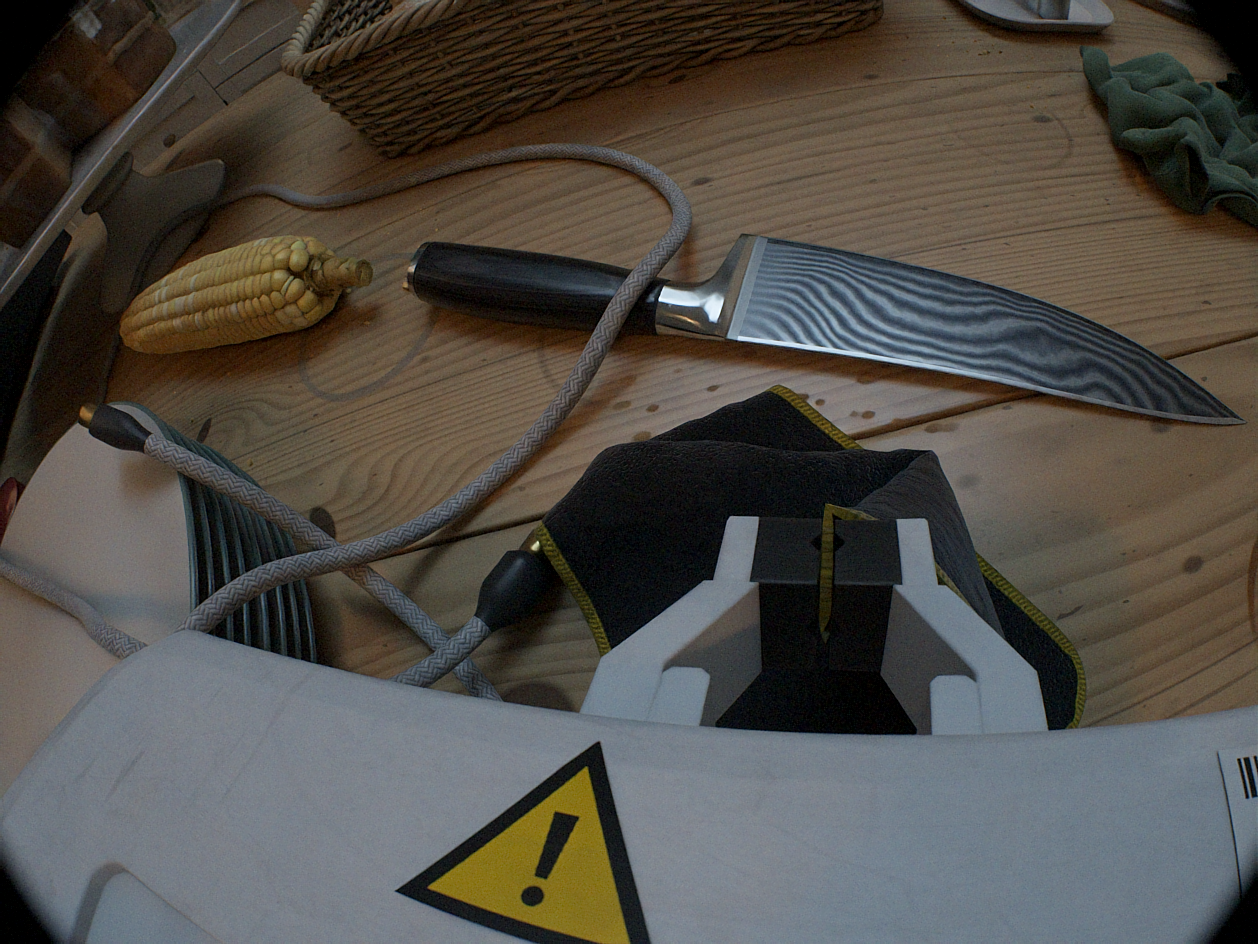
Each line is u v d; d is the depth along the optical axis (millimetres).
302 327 256
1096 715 138
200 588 152
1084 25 220
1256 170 155
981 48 240
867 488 169
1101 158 201
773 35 256
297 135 359
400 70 239
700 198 237
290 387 257
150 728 64
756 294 204
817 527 96
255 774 58
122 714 65
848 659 92
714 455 176
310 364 258
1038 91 222
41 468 195
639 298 203
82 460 191
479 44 235
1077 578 154
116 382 315
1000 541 164
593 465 184
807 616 89
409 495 219
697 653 81
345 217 295
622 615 181
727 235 226
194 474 157
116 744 61
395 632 201
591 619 183
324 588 214
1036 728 57
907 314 190
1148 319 173
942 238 204
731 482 172
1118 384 166
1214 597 136
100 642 123
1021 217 200
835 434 185
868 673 156
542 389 220
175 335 261
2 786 147
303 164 336
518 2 218
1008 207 203
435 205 276
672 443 181
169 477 162
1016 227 199
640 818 51
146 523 168
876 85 243
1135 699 136
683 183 242
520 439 207
